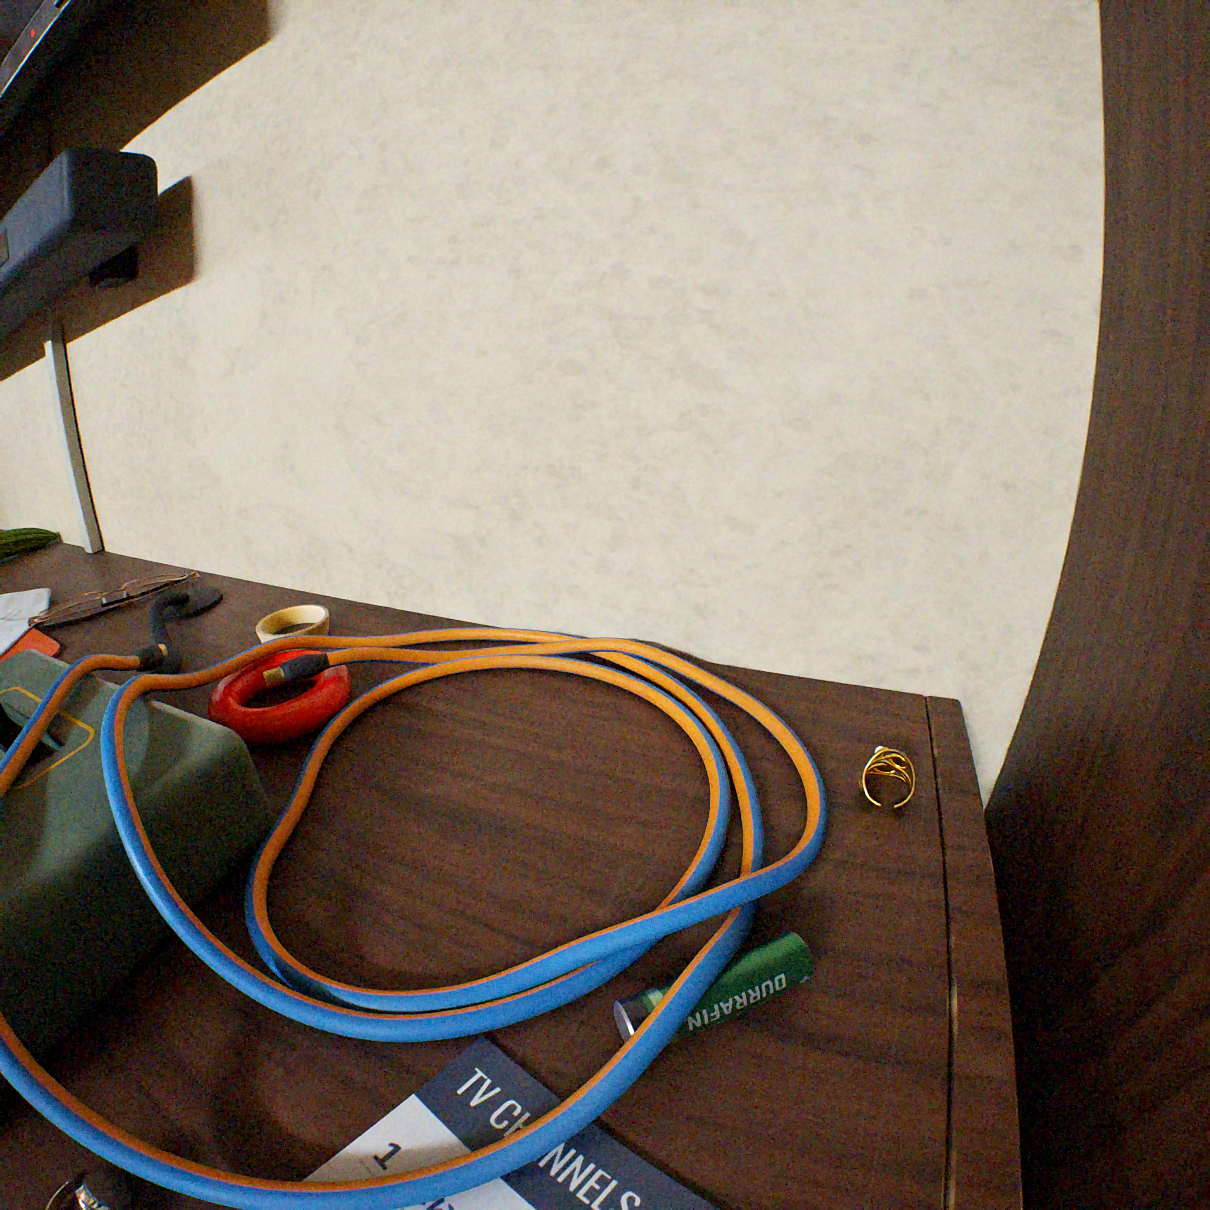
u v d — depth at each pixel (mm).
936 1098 96
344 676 256
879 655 263
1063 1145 99
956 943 135
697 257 227
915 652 256
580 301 253
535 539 310
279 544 393
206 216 312
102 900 109
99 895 108
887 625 257
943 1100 95
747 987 120
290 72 249
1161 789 115
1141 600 143
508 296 264
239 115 272
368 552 360
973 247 184
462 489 315
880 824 184
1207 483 109
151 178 277
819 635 271
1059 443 199
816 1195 81
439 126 239
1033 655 234
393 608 364
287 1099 97
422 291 278
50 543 586
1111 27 117
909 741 226
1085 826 154
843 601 261
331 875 165
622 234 234
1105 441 174
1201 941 82
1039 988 150
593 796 205
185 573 420
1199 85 84
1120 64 119
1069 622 200
